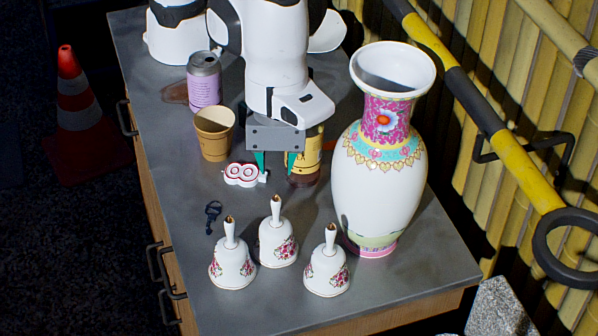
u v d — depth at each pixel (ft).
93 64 9.044
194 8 5.149
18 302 7.344
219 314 3.967
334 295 4.049
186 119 4.996
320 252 3.982
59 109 8.156
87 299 7.385
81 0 11.024
